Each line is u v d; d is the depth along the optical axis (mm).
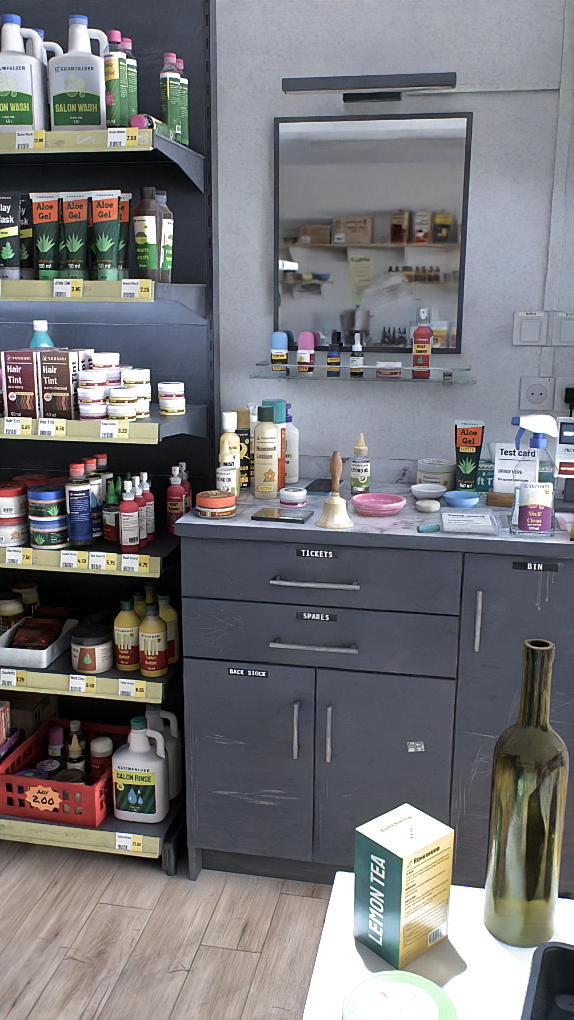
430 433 2405
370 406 2418
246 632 2045
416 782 2051
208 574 2030
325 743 2071
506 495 2153
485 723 1989
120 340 2390
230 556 2011
